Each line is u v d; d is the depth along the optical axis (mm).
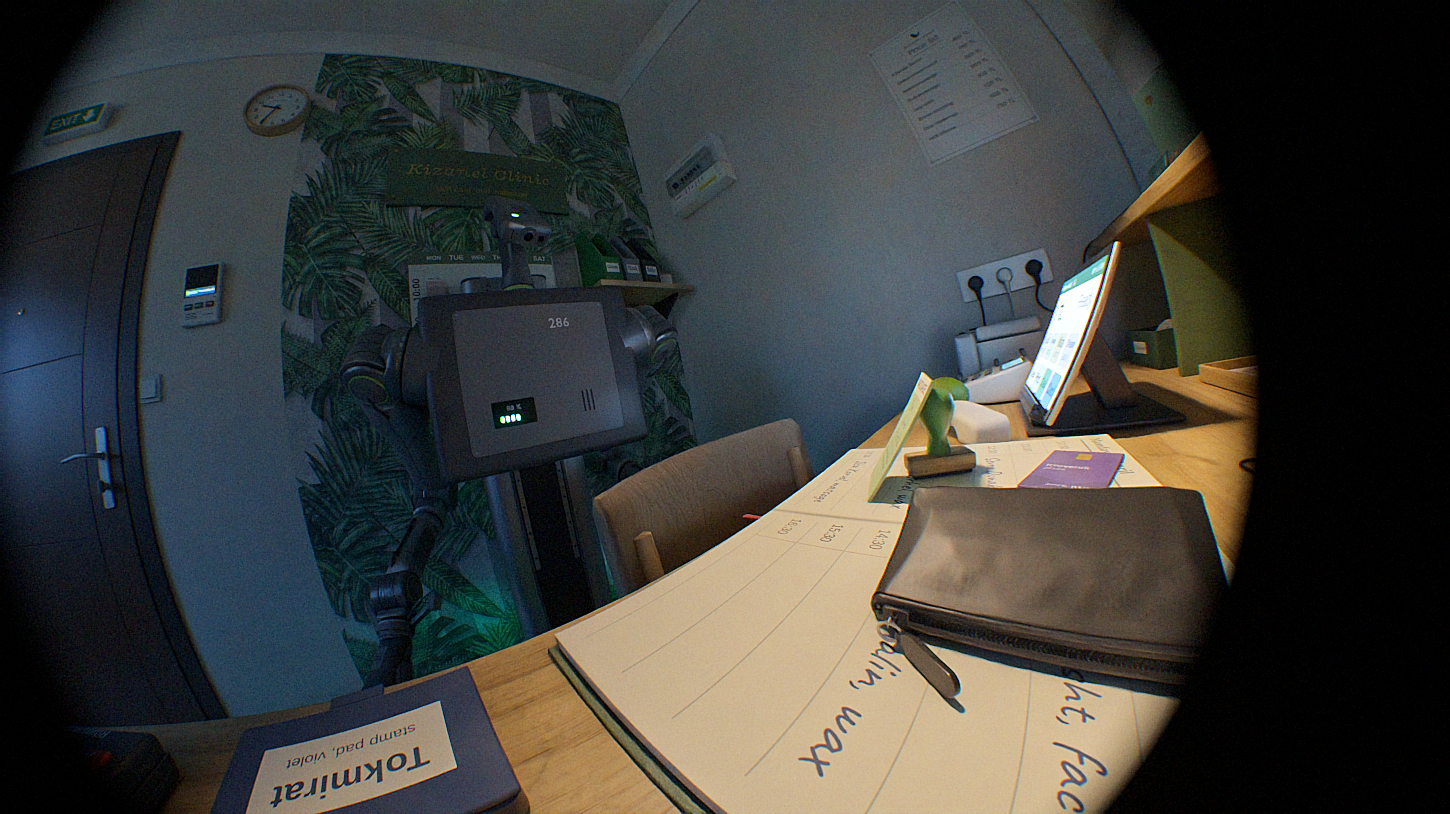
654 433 1384
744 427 1259
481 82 1152
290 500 711
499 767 63
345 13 692
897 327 738
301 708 86
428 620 855
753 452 477
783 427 509
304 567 699
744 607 132
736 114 1004
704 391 1420
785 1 685
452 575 920
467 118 1108
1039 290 422
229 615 543
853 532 167
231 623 540
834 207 816
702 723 77
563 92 1379
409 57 975
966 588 71
